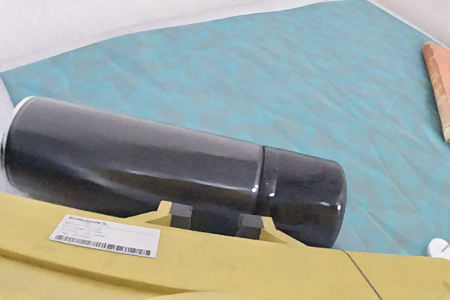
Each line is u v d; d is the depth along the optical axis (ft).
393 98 1.325
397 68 1.514
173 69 1.211
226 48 1.361
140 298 0.278
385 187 0.982
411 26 1.953
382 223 0.889
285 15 1.669
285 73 1.304
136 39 1.308
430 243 0.836
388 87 1.376
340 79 1.345
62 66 1.131
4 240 0.295
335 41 1.575
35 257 0.285
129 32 1.355
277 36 1.503
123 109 1.035
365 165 1.032
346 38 1.623
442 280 0.355
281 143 1.039
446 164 1.103
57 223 0.352
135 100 1.070
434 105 1.356
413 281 0.349
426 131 1.214
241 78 1.235
